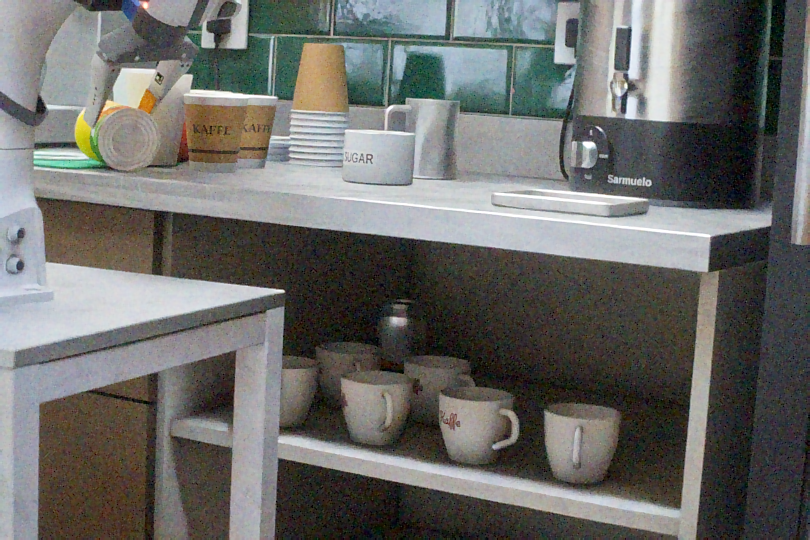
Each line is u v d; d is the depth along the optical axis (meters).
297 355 2.028
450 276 2.233
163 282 1.635
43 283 1.486
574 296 2.140
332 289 2.085
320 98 2.137
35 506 1.250
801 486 1.350
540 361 2.172
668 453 1.782
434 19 2.236
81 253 1.823
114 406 1.814
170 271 1.782
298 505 2.067
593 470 1.614
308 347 2.049
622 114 1.770
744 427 1.585
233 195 1.692
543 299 2.163
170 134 1.942
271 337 1.609
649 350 2.091
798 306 1.341
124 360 1.359
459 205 1.606
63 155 2.013
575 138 1.844
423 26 2.246
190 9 1.748
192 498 1.861
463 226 1.556
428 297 2.254
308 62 2.143
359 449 1.723
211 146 1.892
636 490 1.607
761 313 1.592
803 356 1.342
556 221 1.505
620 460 1.736
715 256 1.445
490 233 1.541
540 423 1.908
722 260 1.464
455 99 2.229
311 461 1.715
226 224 1.865
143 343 1.386
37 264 1.480
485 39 2.199
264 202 1.673
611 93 1.778
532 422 1.912
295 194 1.652
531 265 2.169
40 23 1.439
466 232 1.554
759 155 1.817
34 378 1.235
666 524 1.512
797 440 1.349
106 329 1.327
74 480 1.855
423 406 1.855
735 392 1.544
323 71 2.137
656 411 2.016
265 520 1.634
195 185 1.717
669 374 2.079
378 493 2.249
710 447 1.494
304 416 1.813
